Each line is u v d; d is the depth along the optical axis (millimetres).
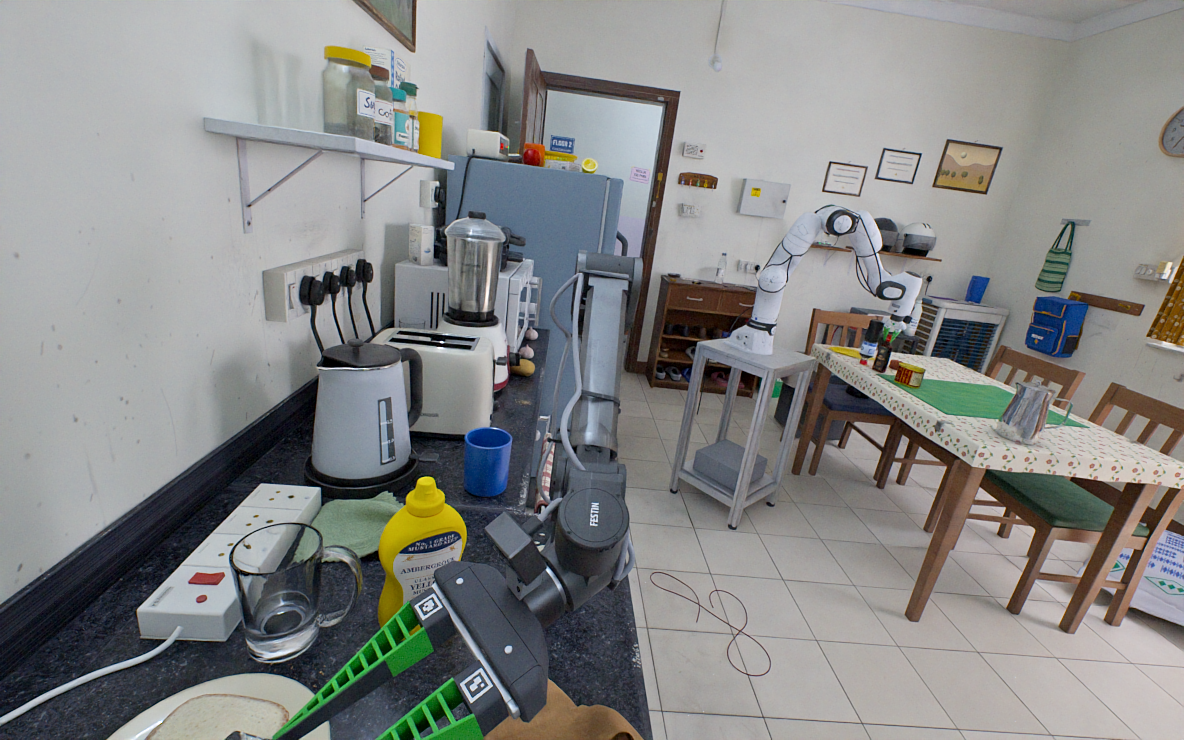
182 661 537
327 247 1103
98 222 557
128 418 626
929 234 3815
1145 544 1966
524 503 882
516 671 380
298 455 934
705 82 3703
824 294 4221
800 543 2352
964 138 3879
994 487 2237
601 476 451
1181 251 2898
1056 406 2398
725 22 3589
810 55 3671
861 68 3708
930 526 2557
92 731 464
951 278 4214
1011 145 3906
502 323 1484
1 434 481
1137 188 3157
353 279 1110
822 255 4120
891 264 4161
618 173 5315
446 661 575
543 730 501
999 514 2842
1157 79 3112
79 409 559
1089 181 3454
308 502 751
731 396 2701
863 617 1953
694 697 1544
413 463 919
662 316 3920
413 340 1055
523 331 1763
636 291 649
